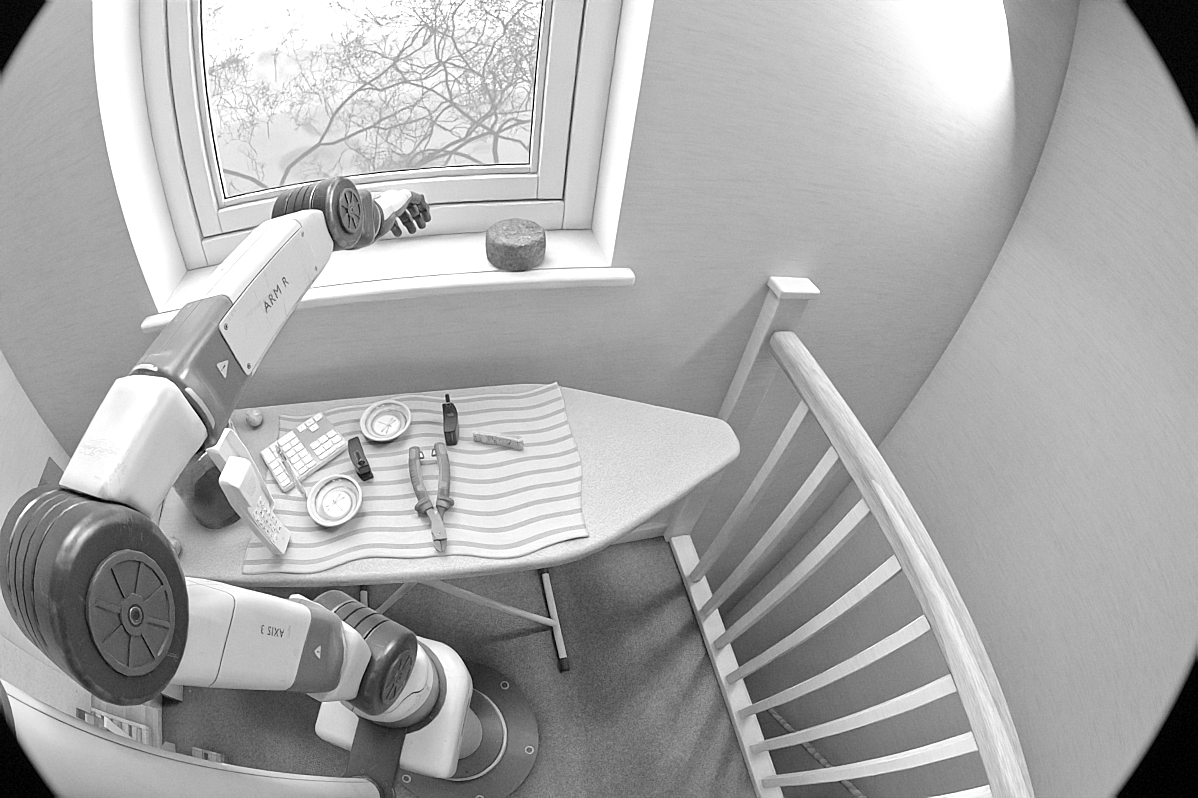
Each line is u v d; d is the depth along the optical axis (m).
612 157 0.784
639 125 0.673
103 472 0.142
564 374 1.028
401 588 1.142
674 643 1.411
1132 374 0.622
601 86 0.741
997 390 1.137
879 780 1.429
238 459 0.488
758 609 1.132
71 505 0.118
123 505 0.151
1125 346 0.641
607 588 1.537
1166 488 0.485
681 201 0.789
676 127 0.685
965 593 1.227
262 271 0.278
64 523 0.105
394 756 0.497
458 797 0.950
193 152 0.597
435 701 0.566
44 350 0.558
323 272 0.765
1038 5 0.448
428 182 0.809
